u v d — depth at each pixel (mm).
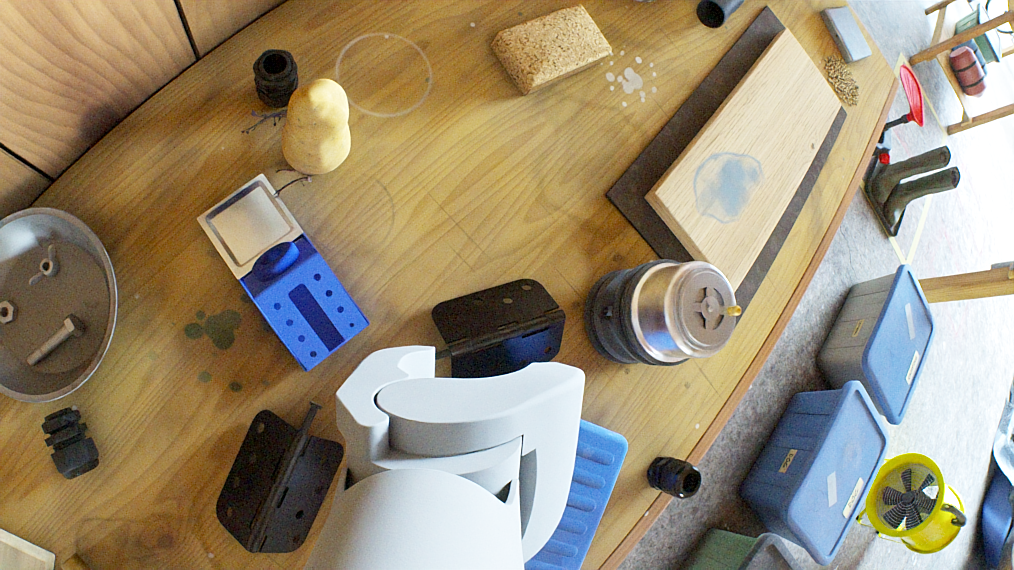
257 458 354
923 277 2086
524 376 208
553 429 197
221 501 352
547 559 391
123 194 361
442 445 162
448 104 448
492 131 457
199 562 346
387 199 423
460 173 444
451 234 435
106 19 264
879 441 1464
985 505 2184
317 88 291
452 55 455
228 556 354
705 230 487
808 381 1720
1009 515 1953
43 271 325
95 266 347
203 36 370
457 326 402
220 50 395
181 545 344
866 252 1923
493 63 466
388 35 439
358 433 156
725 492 1554
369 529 117
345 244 409
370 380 194
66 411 310
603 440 416
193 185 379
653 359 397
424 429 160
